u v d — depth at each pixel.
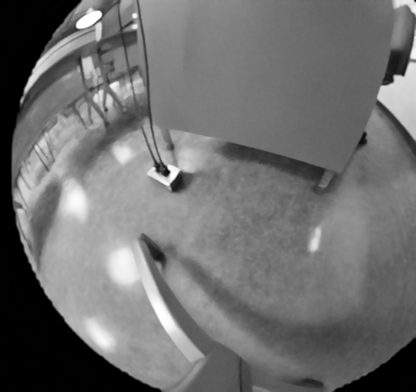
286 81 0.284
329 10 0.134
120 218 0.381
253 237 0.391
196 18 0.214
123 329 0.126
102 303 0.157
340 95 0.257
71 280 0.139
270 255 0.356
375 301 0.205
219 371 0.052
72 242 0.248
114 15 1.932
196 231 0.393
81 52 0.317
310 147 0.377
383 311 0.165
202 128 0.461
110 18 1.992
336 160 0.371
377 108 1.439
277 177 0.539
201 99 0.387
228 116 0.400
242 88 0.330
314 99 0.289
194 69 0.324
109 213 0.384
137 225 0.378
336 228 0.402
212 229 0.401
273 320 0.230
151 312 0.205
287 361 0.130
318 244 0.372
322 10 0.140
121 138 0.701
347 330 0.166
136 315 0.182
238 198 0.476
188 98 0.396
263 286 0.297
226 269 0.326
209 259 0.341
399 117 1.017
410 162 0.674
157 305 0.139
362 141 0.721
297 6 0.152
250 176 0.538
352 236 0.377
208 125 0.445
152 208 0.427
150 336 0.147
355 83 0.222
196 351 0.083
